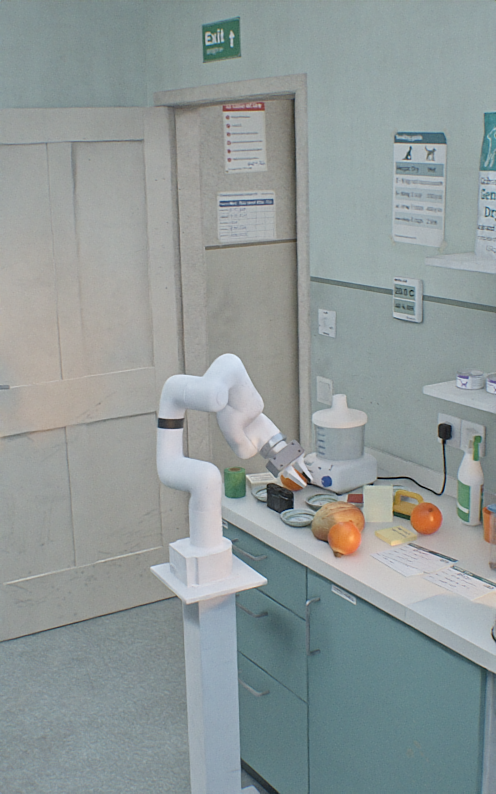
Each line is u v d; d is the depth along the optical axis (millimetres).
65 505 3935
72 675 3638
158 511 4150
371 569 2297
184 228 3998
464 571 2264
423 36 2607
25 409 3767
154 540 4165
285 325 4513
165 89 3835
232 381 2413
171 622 4030
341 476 2758
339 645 2382
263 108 4253
